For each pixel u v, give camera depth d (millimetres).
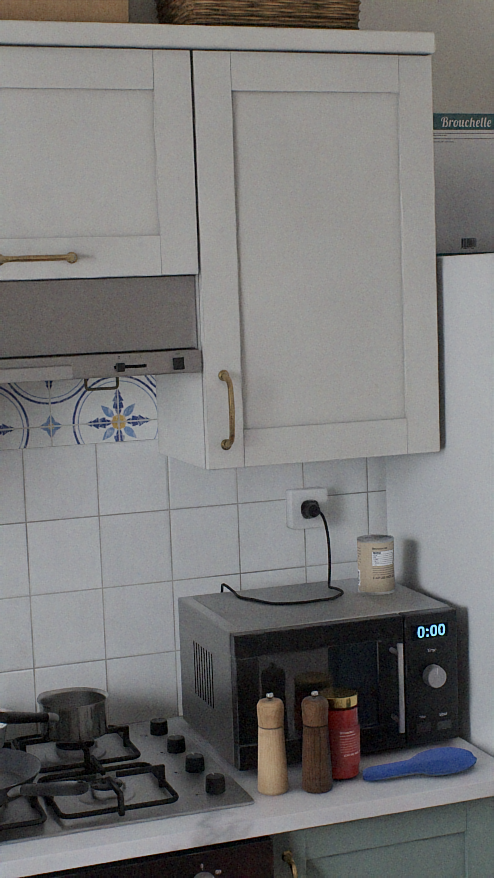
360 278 2687
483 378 2626
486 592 2672
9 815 2424
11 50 2422
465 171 2892
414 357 2732
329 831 2483
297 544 3046
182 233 2554
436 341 2744
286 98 2605
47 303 2513
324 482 3054
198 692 2796
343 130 2648
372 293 2698
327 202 2651
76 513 2876
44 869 2272
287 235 2630
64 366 2478
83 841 2323
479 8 3082
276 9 2615
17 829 2369
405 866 2550
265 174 2605
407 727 2698
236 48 2546
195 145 2554
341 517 3075
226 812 2429
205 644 2731
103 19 2520
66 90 2468
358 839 2504
